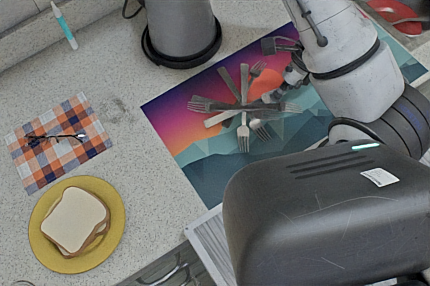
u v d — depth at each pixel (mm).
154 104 936
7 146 919
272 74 947
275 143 866
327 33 489
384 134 512
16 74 1015
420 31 1181
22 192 862
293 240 138
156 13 865
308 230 138
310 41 504
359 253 139
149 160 873
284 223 140
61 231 782
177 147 880
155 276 970
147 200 832
